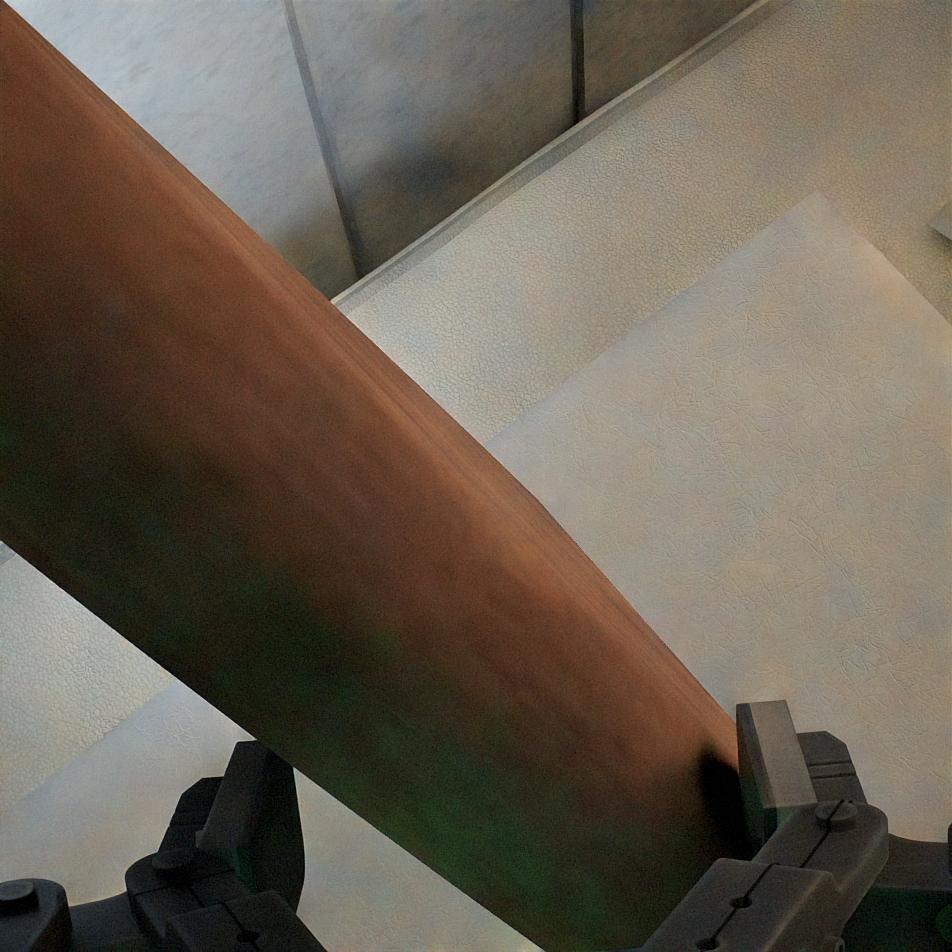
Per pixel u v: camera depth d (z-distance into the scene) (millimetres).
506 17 580
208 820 239
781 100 526
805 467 486
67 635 486
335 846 461
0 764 475
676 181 519
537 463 491
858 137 520
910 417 489
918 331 497
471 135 626
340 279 646
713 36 550
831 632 471
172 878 222
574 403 496
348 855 460
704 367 497
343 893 457
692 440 490
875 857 214
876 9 535
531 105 636
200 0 474
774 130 523
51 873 462
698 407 493
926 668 467
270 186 569
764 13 544
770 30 538
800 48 532
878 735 462
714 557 480
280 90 531
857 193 514
